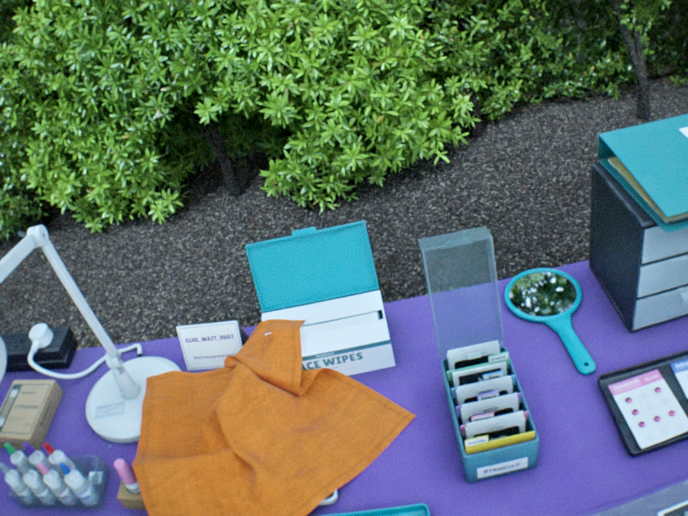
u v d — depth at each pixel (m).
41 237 0.655
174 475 0.641
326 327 0.839
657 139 0.784
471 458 0.610
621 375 0.724
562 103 3.166
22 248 0.612
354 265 0.905
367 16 2.452
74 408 0.833
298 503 0.627
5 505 0.656
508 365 0.717
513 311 0.870
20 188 2.858
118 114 2.586
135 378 0.853
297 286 0.905
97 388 0.841
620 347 0.770
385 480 0.662
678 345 0.745
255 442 0.709
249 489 0.649
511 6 2.754
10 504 0.658
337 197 2.720
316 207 2.681
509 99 3.030
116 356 0.786
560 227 2.218
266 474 0.656
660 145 0.771
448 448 0.688
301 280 0.905
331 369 0.817
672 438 0.616
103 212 2.833
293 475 0.659
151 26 2.436
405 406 0.761
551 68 2.952
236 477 0.666
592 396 0.710
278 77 2.407
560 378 0.749
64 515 0.647
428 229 2.371
